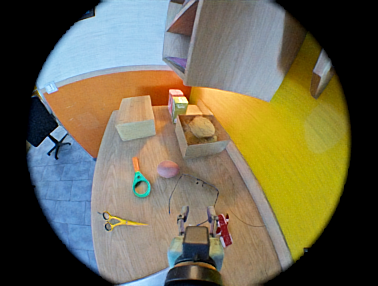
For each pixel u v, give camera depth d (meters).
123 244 0.146
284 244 0.131
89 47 0.261
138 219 0.208
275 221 0.194
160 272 0.111
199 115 0.436
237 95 0.355
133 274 0.092
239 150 0.387
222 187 0.326
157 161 0.350
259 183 0.297
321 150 0.107
